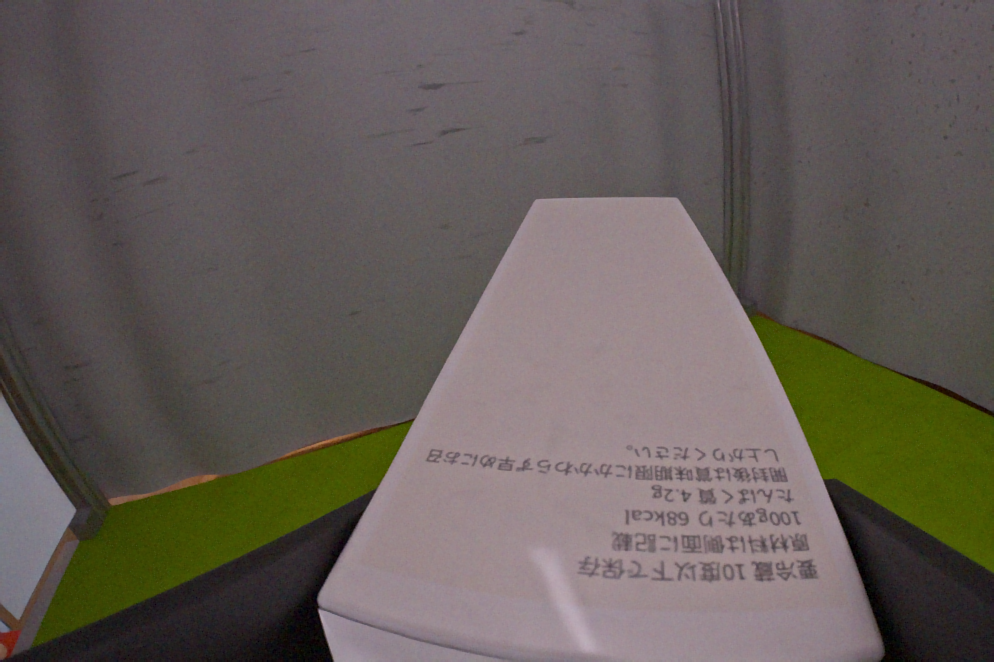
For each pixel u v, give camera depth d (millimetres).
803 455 54
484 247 497
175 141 326
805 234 526
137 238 331
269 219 394
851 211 451
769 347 547
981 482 243
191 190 349
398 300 467
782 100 491
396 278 458
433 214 453
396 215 436
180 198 344
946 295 352
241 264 398
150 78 293
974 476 252
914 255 377
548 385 77
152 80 295
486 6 400
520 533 51
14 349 286
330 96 370
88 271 324
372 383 488
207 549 332
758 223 609
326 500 396
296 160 383
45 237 288
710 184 604
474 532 52
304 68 352
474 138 449
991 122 255
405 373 498
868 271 442
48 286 301
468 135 445
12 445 1076
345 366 473
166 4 278
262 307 421
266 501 397
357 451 470
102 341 348
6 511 932
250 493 409
